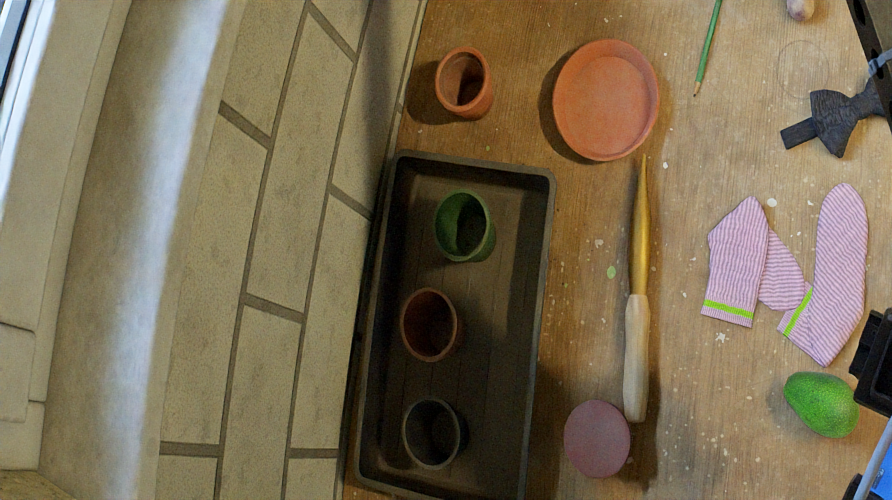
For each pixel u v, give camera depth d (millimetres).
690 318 861
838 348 845
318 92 714
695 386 838
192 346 509
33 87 377
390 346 827
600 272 873
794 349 853
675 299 867
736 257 874
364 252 843
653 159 915
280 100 642
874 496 474
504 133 919
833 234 888
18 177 364
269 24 612
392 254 841
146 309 431
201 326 523
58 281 422
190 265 509
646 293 851
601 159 888
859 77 954
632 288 847
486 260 868
